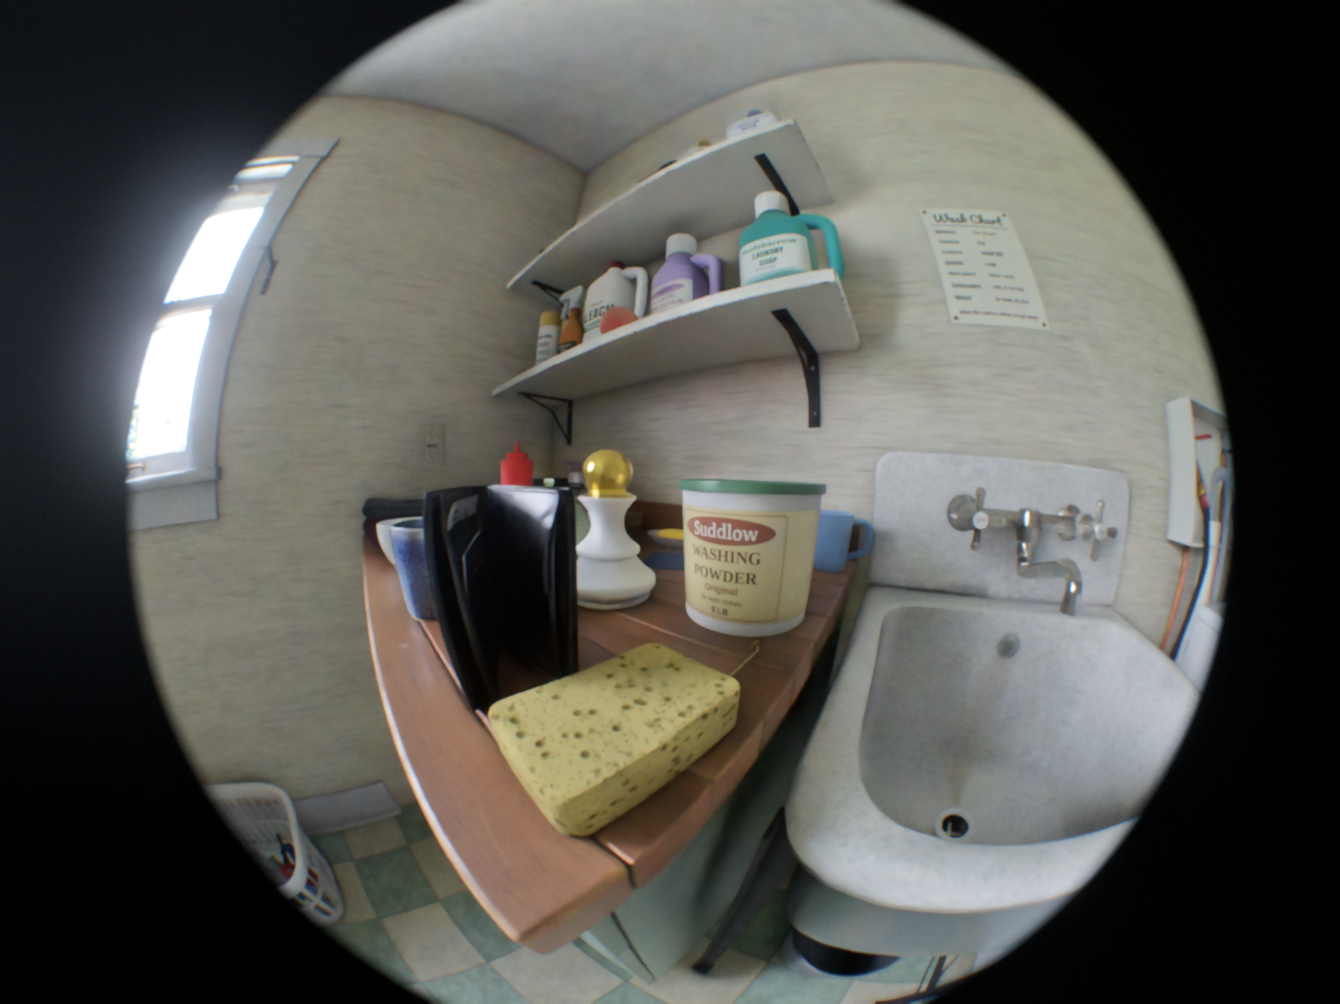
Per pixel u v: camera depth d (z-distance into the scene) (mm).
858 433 492
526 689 171
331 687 440
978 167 209
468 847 59
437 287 618
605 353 560
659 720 120
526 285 779
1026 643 267
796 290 322
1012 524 297
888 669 384
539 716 114
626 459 328
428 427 685
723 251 600
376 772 476
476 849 59
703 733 124
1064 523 240
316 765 316
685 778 114
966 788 244
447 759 100
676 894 128
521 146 626
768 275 391
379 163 284
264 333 246
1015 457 332
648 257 701
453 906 242
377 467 586
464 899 282
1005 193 200
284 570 376
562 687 138
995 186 208
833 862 81
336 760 380
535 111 485
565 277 768
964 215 283
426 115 281
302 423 402
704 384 665
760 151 331
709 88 458
